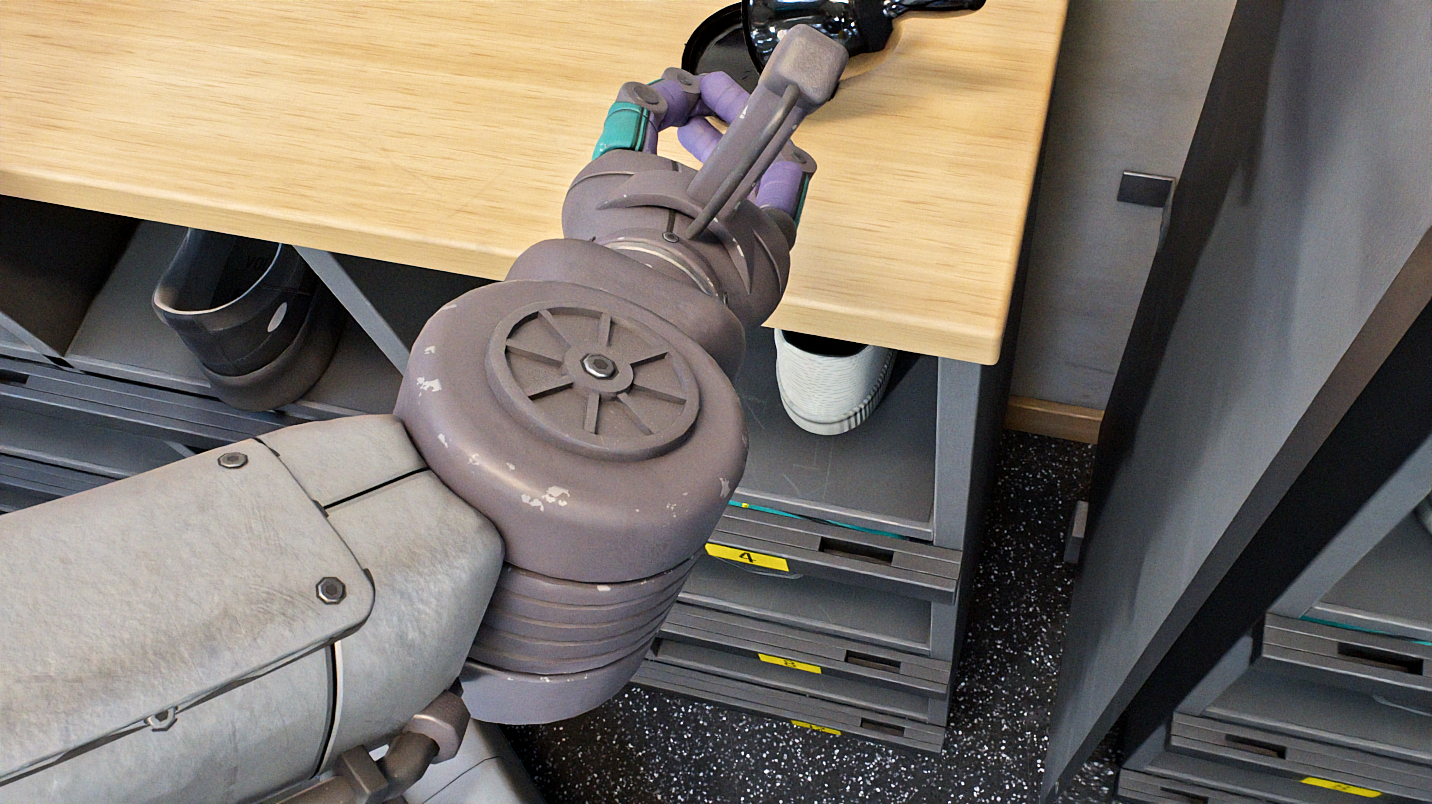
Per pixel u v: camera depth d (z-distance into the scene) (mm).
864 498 744
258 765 178
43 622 162
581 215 301
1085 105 957
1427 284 228
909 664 1017
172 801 169
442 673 198
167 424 844
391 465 202
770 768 1369
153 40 529
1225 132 732
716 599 1030
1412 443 218
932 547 755
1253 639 318
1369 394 252
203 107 512
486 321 222
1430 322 221
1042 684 1374
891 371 770
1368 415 250
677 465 214
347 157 494
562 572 208
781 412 772
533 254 259
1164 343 859
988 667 1387
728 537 771
